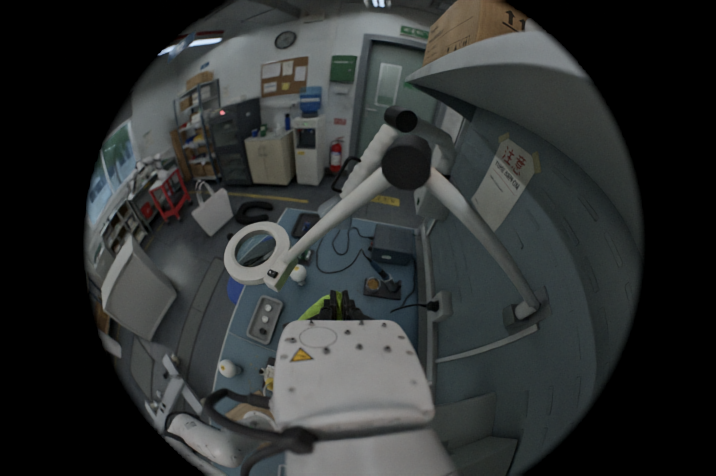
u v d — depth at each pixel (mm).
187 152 1969
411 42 1015
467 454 82
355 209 154
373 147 388
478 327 318
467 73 75
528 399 105
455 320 422
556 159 143
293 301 606
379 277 719
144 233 1312
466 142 471
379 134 374
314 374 79
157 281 826
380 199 2352
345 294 204
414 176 104
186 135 1843
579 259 109
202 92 1094
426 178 102
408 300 667
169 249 1366
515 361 178
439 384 375
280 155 1905
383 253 711
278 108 1806
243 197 2109
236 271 266
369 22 836
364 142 2330
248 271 269
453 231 544
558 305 133
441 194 114
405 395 68
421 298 680
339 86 1594
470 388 254
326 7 602
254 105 1598
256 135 1760
